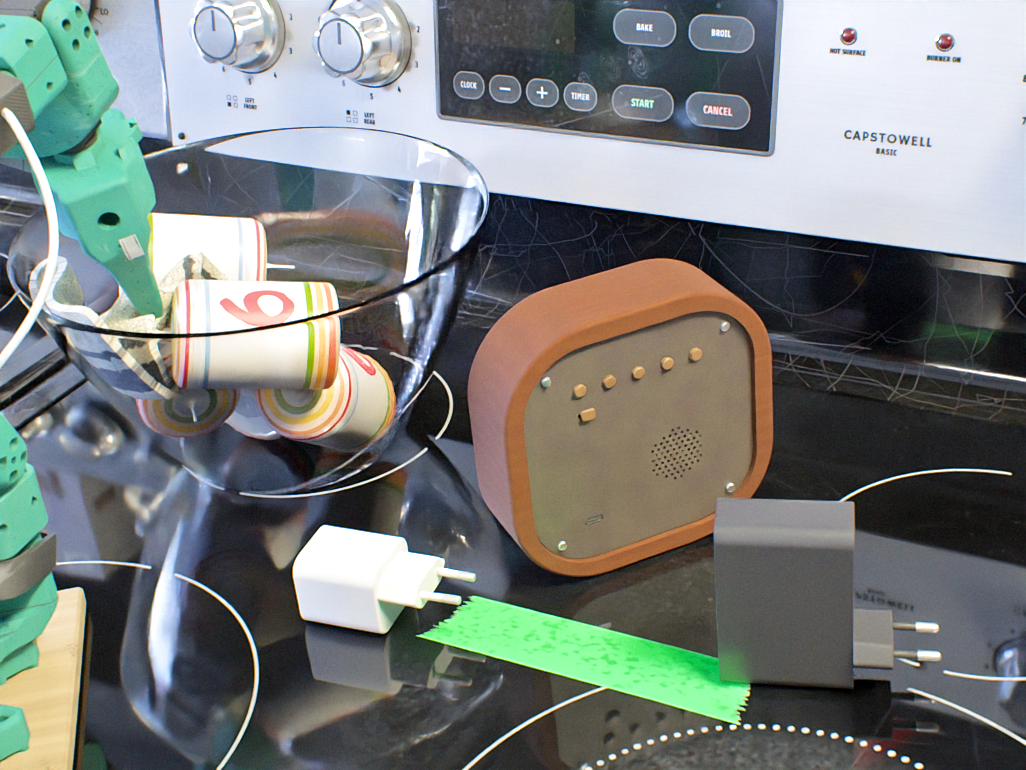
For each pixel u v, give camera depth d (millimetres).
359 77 961
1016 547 795
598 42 911
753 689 725
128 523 881
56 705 740
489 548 832
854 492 845
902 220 863
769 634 707
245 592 819
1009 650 734
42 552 734
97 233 755
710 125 895
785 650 710
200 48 1008
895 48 835
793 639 706
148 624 805
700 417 788
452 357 1003
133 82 1104
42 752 715
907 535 810
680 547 818
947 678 721
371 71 965
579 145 939
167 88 1072
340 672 760
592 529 790
